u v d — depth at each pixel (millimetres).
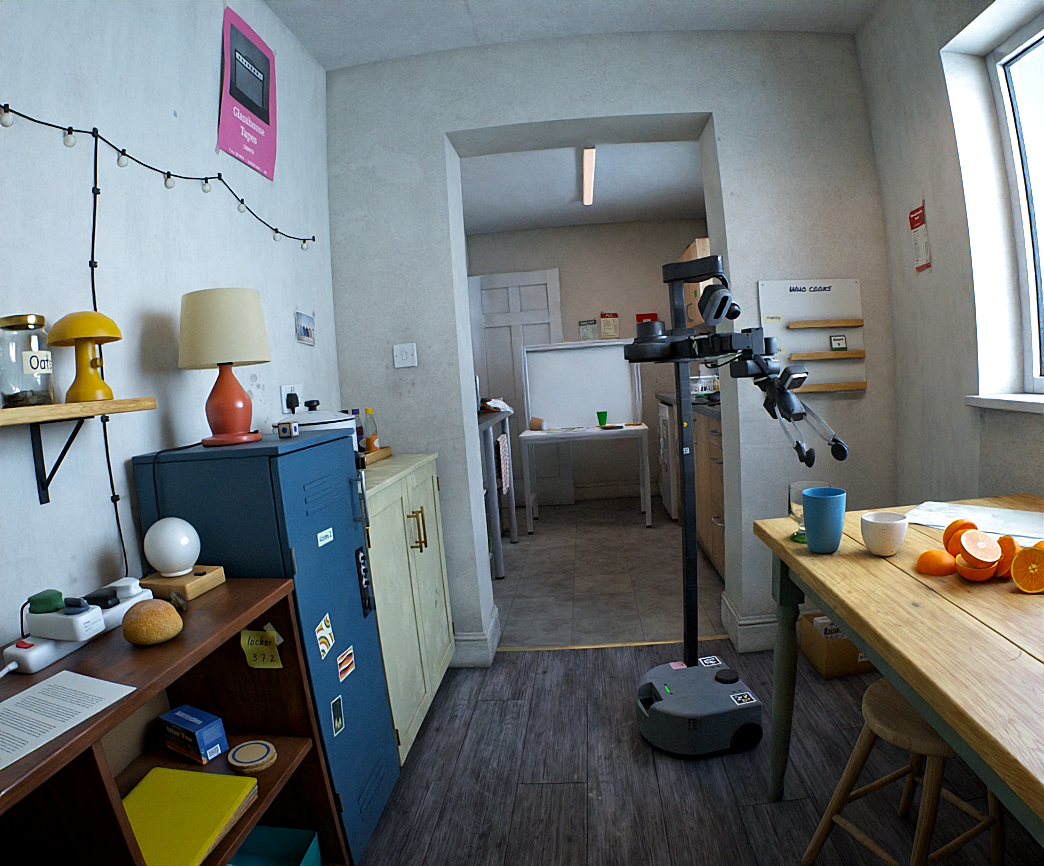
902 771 1154
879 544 1028
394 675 1610
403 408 2275
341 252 2230
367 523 1412
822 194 2075
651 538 4035
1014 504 1253
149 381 1186
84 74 924
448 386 2254
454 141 2256
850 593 892
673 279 1746
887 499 2175
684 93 2073
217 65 1402
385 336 2252
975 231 1534
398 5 1776
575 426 4759
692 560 1849
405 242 2209
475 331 5230
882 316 2105
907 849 1113
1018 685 546
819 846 1120
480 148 2358
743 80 2049
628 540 4036
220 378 1197
